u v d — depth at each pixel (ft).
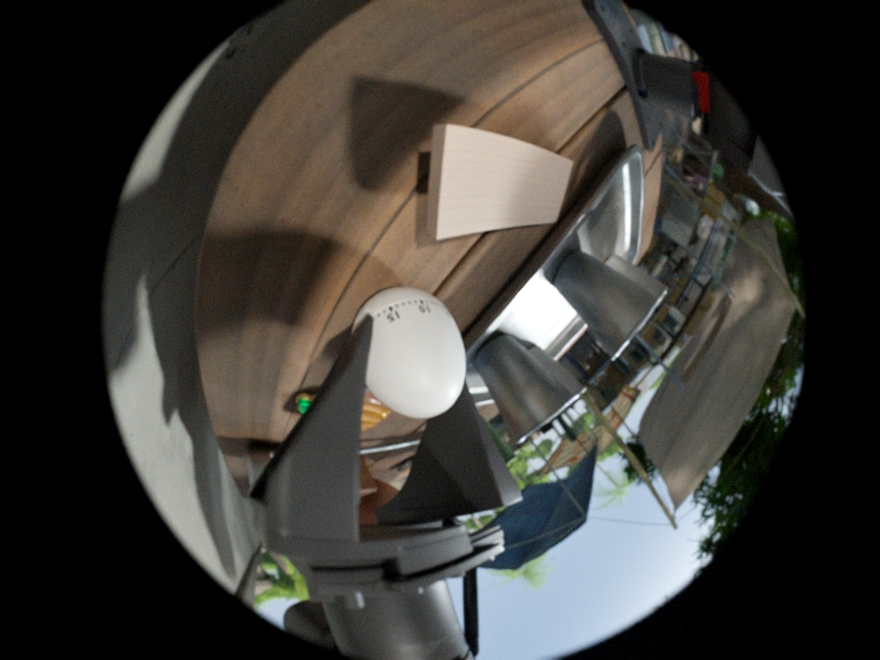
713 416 2.976
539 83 0.227
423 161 0.275
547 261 0.472
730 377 2.897
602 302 0.509
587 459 15.865
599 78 0.225
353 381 0.194
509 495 0.244
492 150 0.237
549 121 0.296
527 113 0.272
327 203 0.247
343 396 0.173
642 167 0.414
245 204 0.173
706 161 4.474
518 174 0.291
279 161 0.170
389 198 0.292
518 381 0.592
